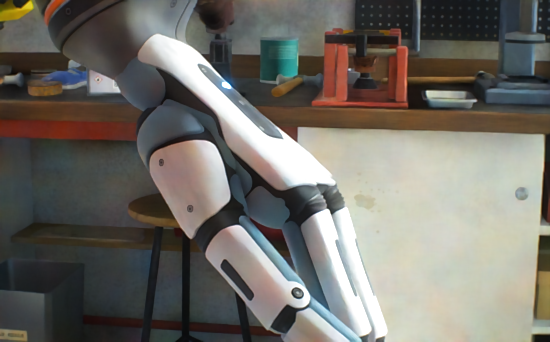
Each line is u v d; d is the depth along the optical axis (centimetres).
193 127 30.3
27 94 217.7
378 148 199.1
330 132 200.0
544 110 193.2
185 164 29.7
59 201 280.7
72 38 32.4
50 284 253.8
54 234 264.9
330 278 29.6
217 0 191.4
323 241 29.7
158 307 282.4
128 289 282.7
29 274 254.4
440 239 200.7
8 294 226.3
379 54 193.4
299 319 27.8
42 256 285.0
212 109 30.8
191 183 29.5
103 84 213.3
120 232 268.1
